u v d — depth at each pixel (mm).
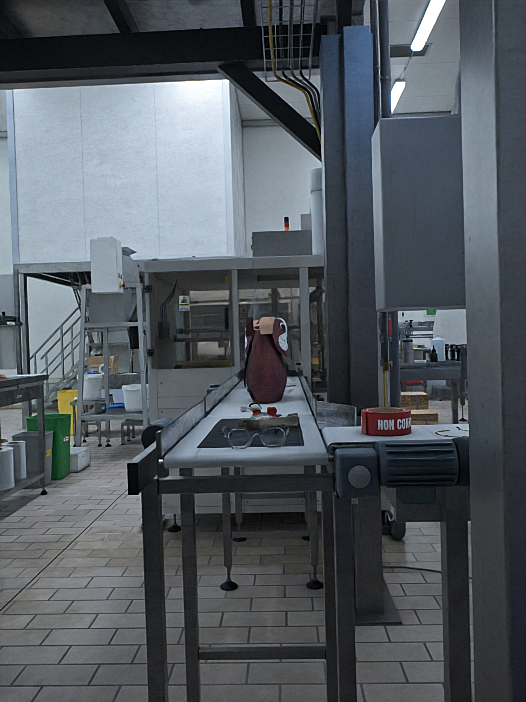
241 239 9373
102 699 1805
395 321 3103
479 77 707
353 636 1155
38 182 7787
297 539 3200
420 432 1224
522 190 657
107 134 7739
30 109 7771
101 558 3002
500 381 667
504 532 670
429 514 1067
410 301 1273
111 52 2775
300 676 1897
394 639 2112
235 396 2203
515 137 656
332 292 2355
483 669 755
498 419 676
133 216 7749
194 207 7716
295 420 1396
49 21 2854
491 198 678
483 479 734
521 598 667
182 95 7691
